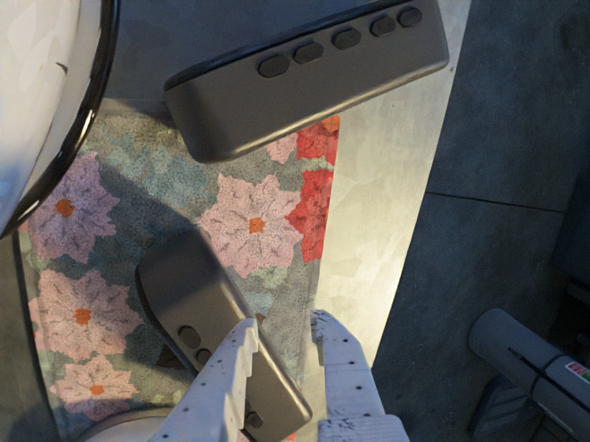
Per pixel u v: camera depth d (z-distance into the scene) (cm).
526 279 157.6
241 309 20.1
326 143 25.5
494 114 121.3
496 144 125.8
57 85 8.4
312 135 24.9
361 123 26.4
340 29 17.2
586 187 145.5
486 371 170.1
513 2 109.8
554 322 180.3
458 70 110.7
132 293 24.0
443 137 116.7
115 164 21.2
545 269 161.0
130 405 26.6
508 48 114.8
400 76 19.0
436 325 144.5
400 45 18.5
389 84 19.0
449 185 123.8
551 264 158.4
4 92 6.2
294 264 27.7
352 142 26.6
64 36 7.7
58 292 22.2
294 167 25.2
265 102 16.9
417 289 134.0
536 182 139.8
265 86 16.7
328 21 17.1
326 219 27.4
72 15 7.9
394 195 29.4
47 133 9.5
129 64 20.1
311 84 17.4
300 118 17.7
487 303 152.3
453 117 115.6
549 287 167.3
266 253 26.6
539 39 118.4
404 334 139.5
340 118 25.7
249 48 16.2
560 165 142.4
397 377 146.6
